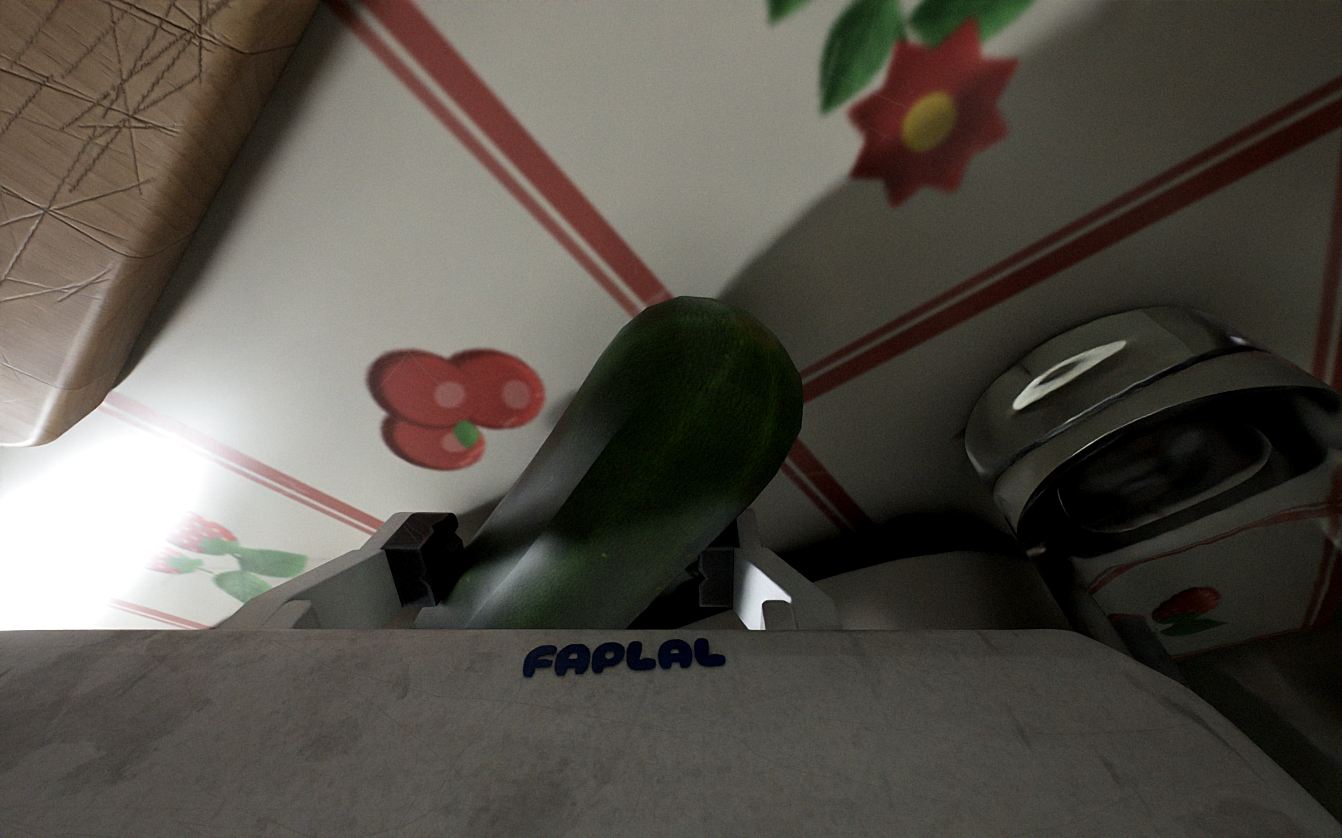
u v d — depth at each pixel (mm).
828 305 104
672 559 93
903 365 116
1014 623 124
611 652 75
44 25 58
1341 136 84
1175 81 78
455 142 82
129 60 61
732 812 55
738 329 78
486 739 63
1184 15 73
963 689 68
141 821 56
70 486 139
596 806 56
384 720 66
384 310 103
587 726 64
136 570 169
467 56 74
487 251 95
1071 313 107
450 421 125
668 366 73
